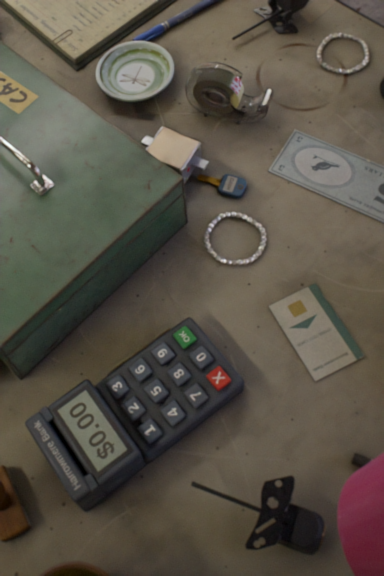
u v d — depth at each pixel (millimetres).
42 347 693
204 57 905
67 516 632
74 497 584
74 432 615
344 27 904
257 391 671
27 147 747
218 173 809
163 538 613
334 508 608
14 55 822
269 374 678
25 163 697
